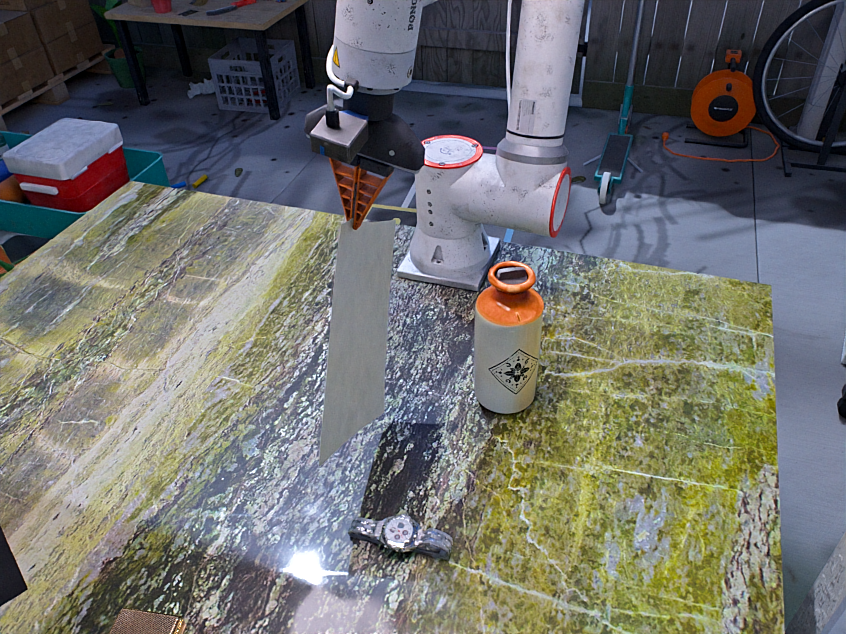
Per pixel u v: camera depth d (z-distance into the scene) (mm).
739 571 812
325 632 777
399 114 3569
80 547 874
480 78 3662
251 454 976
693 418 992
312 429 1007
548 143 1079
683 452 947
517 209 1114
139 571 845
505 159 1100
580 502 893
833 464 1799
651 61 3305
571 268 1279
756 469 921
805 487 1750
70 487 946
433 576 824
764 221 2675
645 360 1087
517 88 1064
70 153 2213
